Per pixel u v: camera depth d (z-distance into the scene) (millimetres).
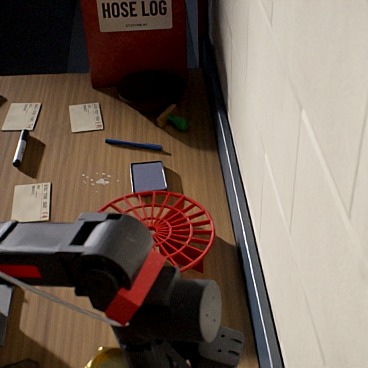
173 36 1746
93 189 1460
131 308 627
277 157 931
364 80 526
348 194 592
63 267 638
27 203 1415
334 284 662
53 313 1183
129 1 1667
